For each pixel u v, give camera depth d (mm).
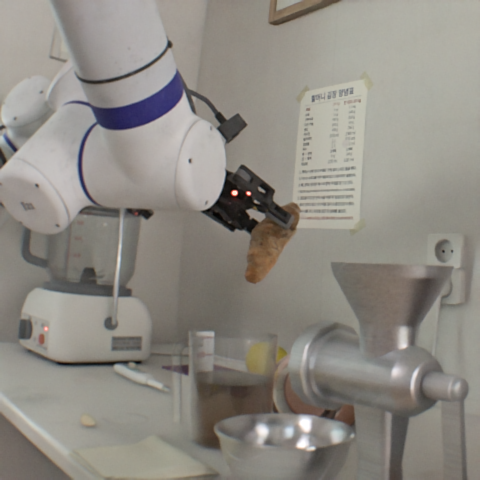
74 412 781
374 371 500
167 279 1632
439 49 1184
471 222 1062
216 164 705
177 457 621
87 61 571
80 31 552
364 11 1347
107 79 580
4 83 1377
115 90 589
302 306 1305
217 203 869
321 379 536
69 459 604
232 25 1708
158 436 678
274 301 1370
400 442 507
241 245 1490
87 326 1134
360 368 511
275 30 1560
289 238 873
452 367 1029
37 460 1295
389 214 1190
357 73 1324
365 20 1339
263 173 1481
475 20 1139
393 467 499
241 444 537
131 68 584
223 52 1712
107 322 1158
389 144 1224
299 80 1454
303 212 1355
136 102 602
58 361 1102
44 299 1152
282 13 1515
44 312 1134
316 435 650
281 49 1527
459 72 1141
